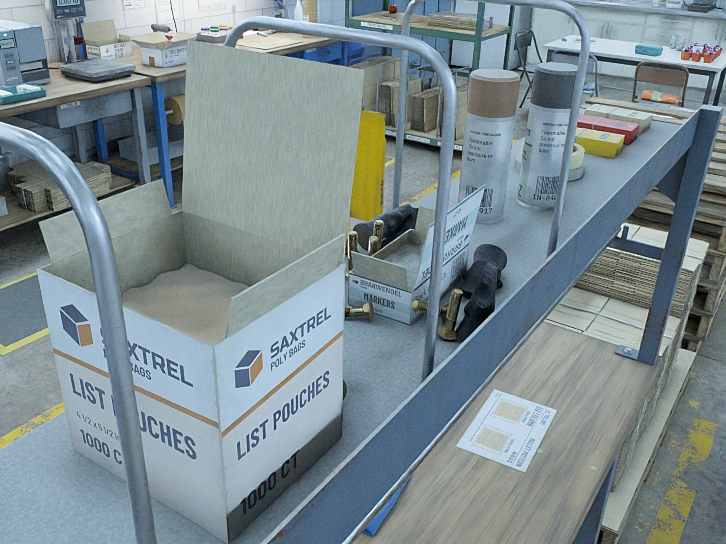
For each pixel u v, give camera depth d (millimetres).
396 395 640
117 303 300
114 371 313
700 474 2641
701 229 3239
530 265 879
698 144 1434
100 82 4065
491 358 701
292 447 524
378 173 2025
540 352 1704
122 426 328
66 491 525
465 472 1336
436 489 1295
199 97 552
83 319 482
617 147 1262
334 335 530
